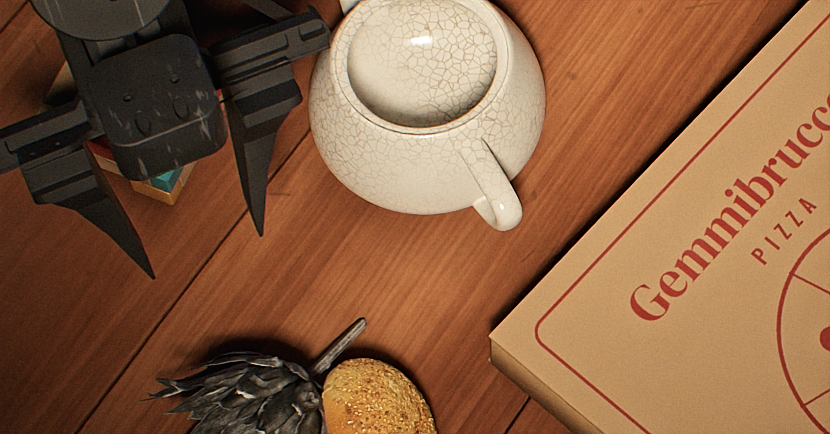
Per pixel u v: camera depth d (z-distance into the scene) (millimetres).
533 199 1003
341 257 980
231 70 793
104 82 700
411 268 982
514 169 967
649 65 1039
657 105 1031
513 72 938
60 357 945
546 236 996
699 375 935
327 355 941
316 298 971
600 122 1023
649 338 939
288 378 883
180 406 906
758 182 976
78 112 776
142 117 694
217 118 700
